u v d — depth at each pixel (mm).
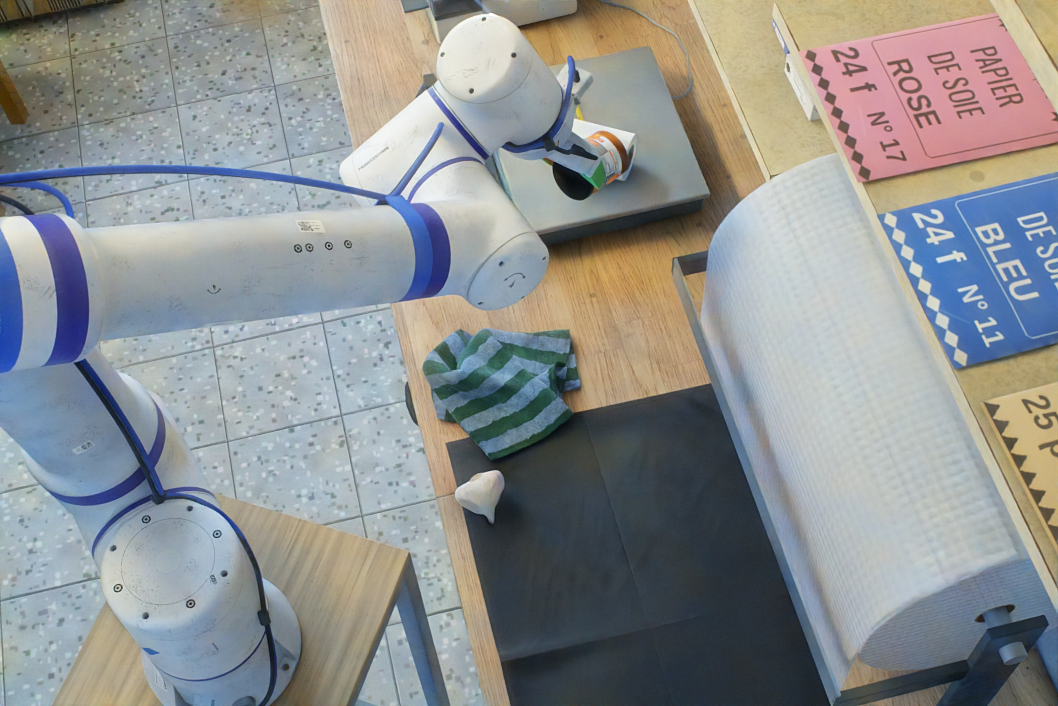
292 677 1787
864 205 1304
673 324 2079
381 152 1512
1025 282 1220
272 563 1871
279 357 3148
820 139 1738
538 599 1860
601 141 1793
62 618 2841
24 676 2780
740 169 2227
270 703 1765
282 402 3086
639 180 2140
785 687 1783
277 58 3630
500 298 1471
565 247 2162
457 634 2786
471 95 1459
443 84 1476
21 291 1113
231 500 1923
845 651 1805
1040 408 1150
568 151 1596
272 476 2990
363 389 3094
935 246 1244
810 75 1364
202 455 3025
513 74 1450
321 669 1791
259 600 1665
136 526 1593
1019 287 1217
